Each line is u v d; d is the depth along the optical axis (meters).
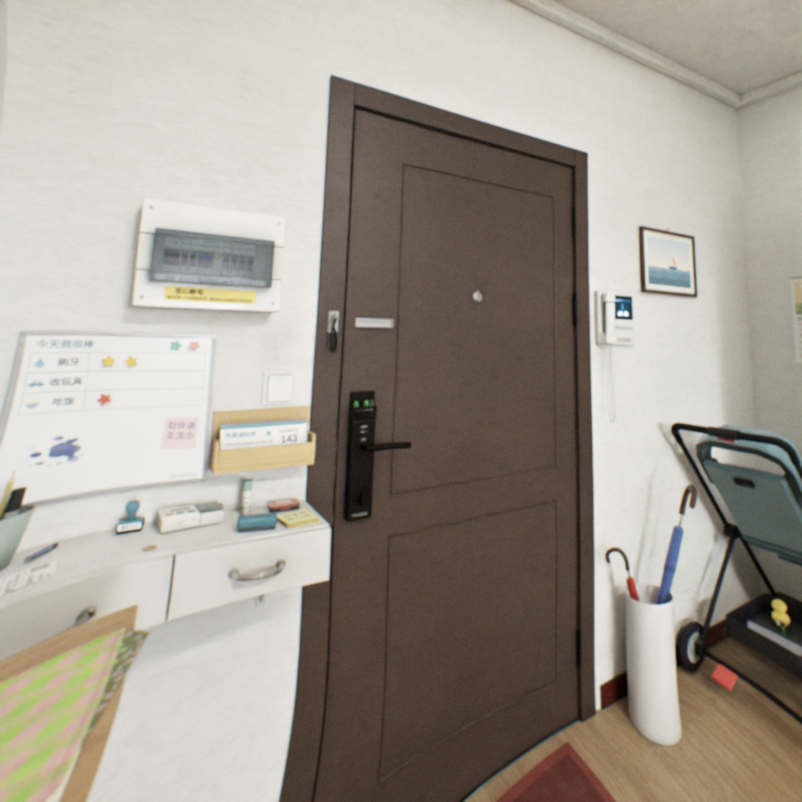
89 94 1.199
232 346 1.317
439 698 1.524
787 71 2.558
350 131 1.550
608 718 1.824
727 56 2.440
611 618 1.947
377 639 1.440
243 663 1.251
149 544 1.047
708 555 2.319
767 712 1.926
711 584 2.311
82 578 0.930
